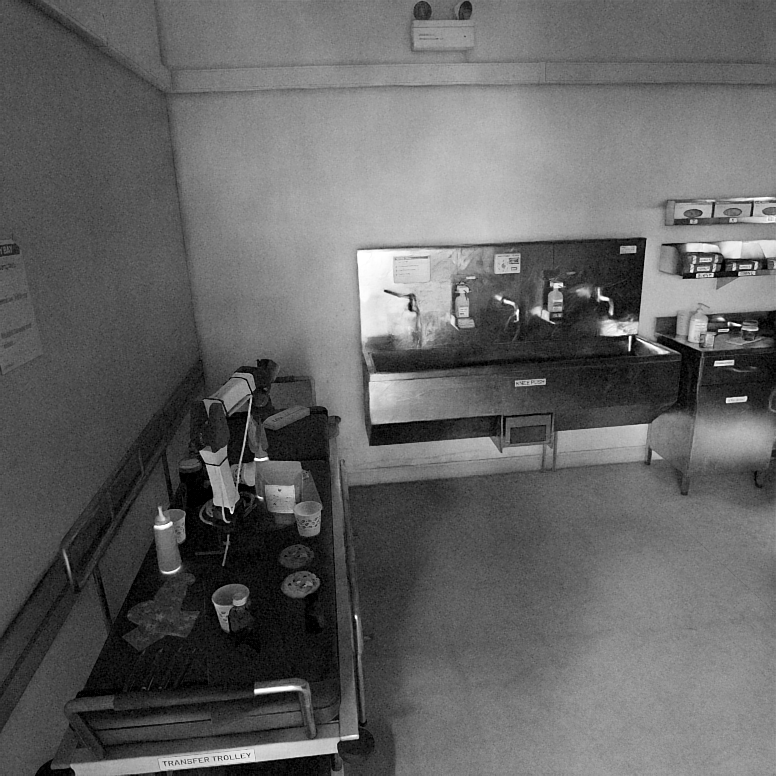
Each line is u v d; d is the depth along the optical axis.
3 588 1.278
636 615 2.546
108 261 2.071
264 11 2.953
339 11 2.990
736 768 1.834
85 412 1.793
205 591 1.586
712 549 2.979
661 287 3.630
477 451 3.835
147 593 1.589
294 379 3.003
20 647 1.285
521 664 2.312
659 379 3.209
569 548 3.052
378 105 3.147
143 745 1.221
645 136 3.343
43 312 1.562
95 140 2.008
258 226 3.270
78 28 1.814
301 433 2.635
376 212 3.316
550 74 3.144
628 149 3.355
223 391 1.692
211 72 2.970
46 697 1.418
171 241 2.971
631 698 2.126
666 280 3.620
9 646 1.243
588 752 1.925
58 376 1.627
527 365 3.096
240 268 3.329
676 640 2.390
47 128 1.643
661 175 3.420
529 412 3.198
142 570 1.692
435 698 2.171
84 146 1.908
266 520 1.933
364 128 3.175
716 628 2.442
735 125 3.376
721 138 3.390
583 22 3.125
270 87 3.023
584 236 3.482
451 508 3.491
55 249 1.656
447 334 3.492
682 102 3.306
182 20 2.925
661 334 3.616
